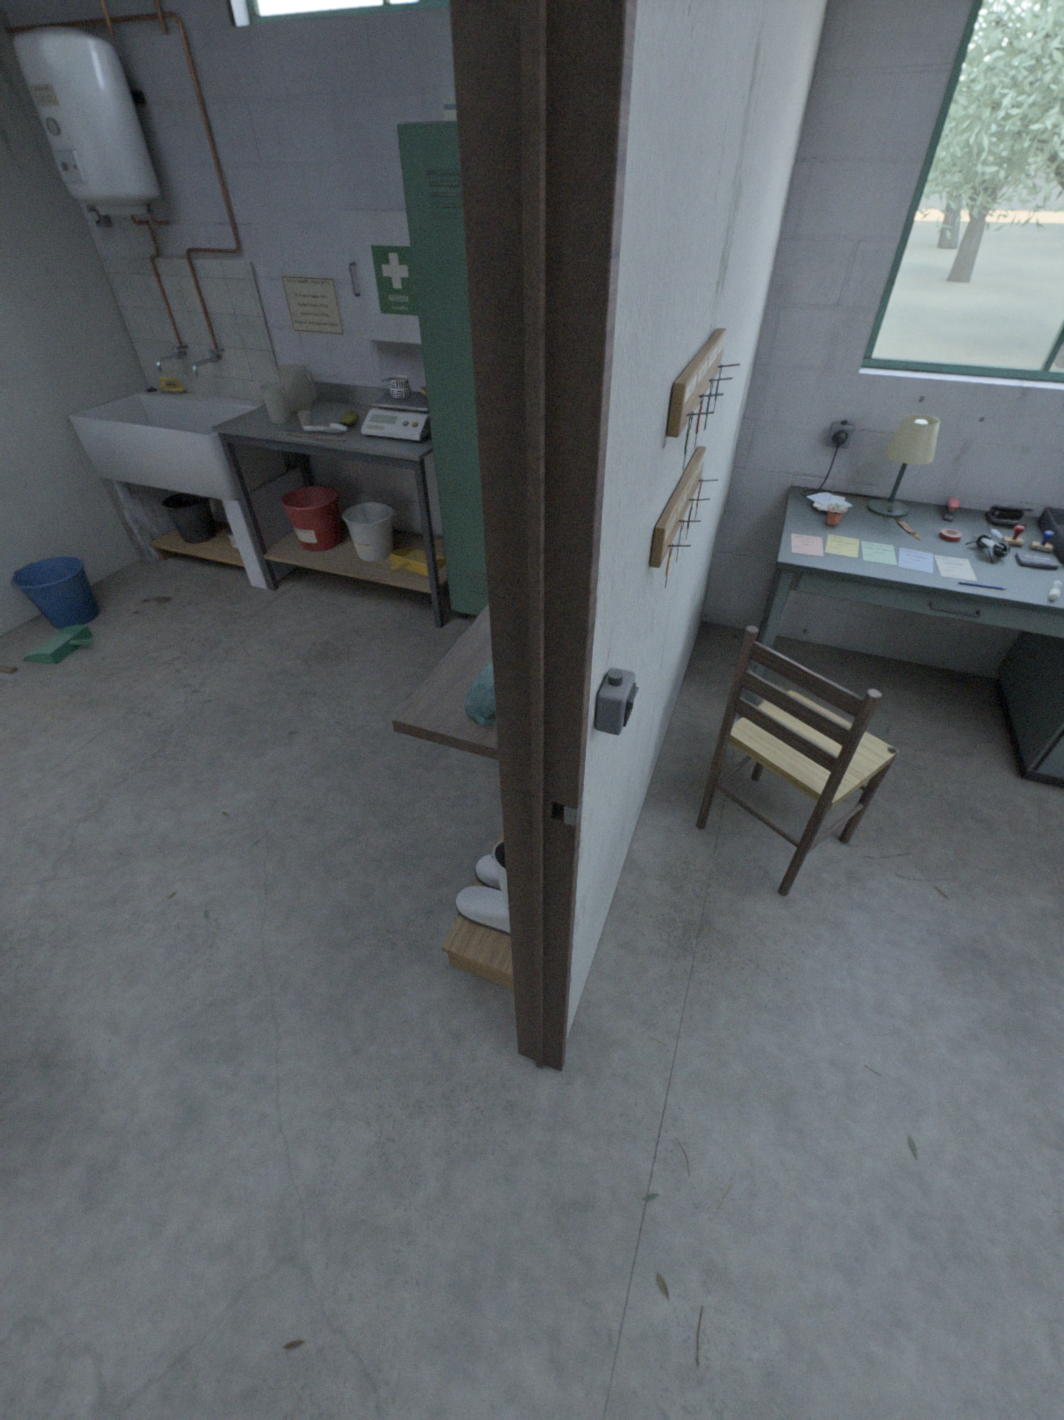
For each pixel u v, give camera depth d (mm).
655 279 657
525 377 545
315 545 3291
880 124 1892
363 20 2185
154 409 3467
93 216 2944
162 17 2374
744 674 1716
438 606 3066
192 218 2849
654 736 2059
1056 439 2209
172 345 3298
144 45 2482
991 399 2205
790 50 1252
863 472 2496
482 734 1135
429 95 2249
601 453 571
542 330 510
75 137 2449
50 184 2875
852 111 1896
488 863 1868
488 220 481
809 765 1813
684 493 1141
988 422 2249
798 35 1317
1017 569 2059
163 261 3016
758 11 845
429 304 2264
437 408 2505
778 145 1445
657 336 728
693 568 1962
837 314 2215
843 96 1883
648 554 1044
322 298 2853
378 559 3232
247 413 3018
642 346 672
